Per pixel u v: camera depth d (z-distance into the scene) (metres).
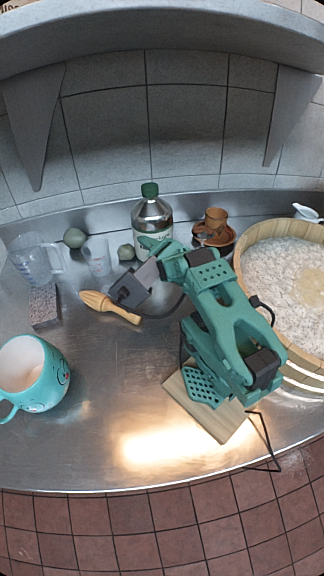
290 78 0.394
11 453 0.288
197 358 0.334
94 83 0.378
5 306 0.501
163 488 0.852
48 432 0.321
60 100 0.390
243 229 0.666
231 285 0.241
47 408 0.306
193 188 0.638
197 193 0.628
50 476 0.272
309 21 0.113
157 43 0.275
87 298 0.470
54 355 0.324
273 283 0.442
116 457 0.300
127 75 0.378
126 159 0.539
